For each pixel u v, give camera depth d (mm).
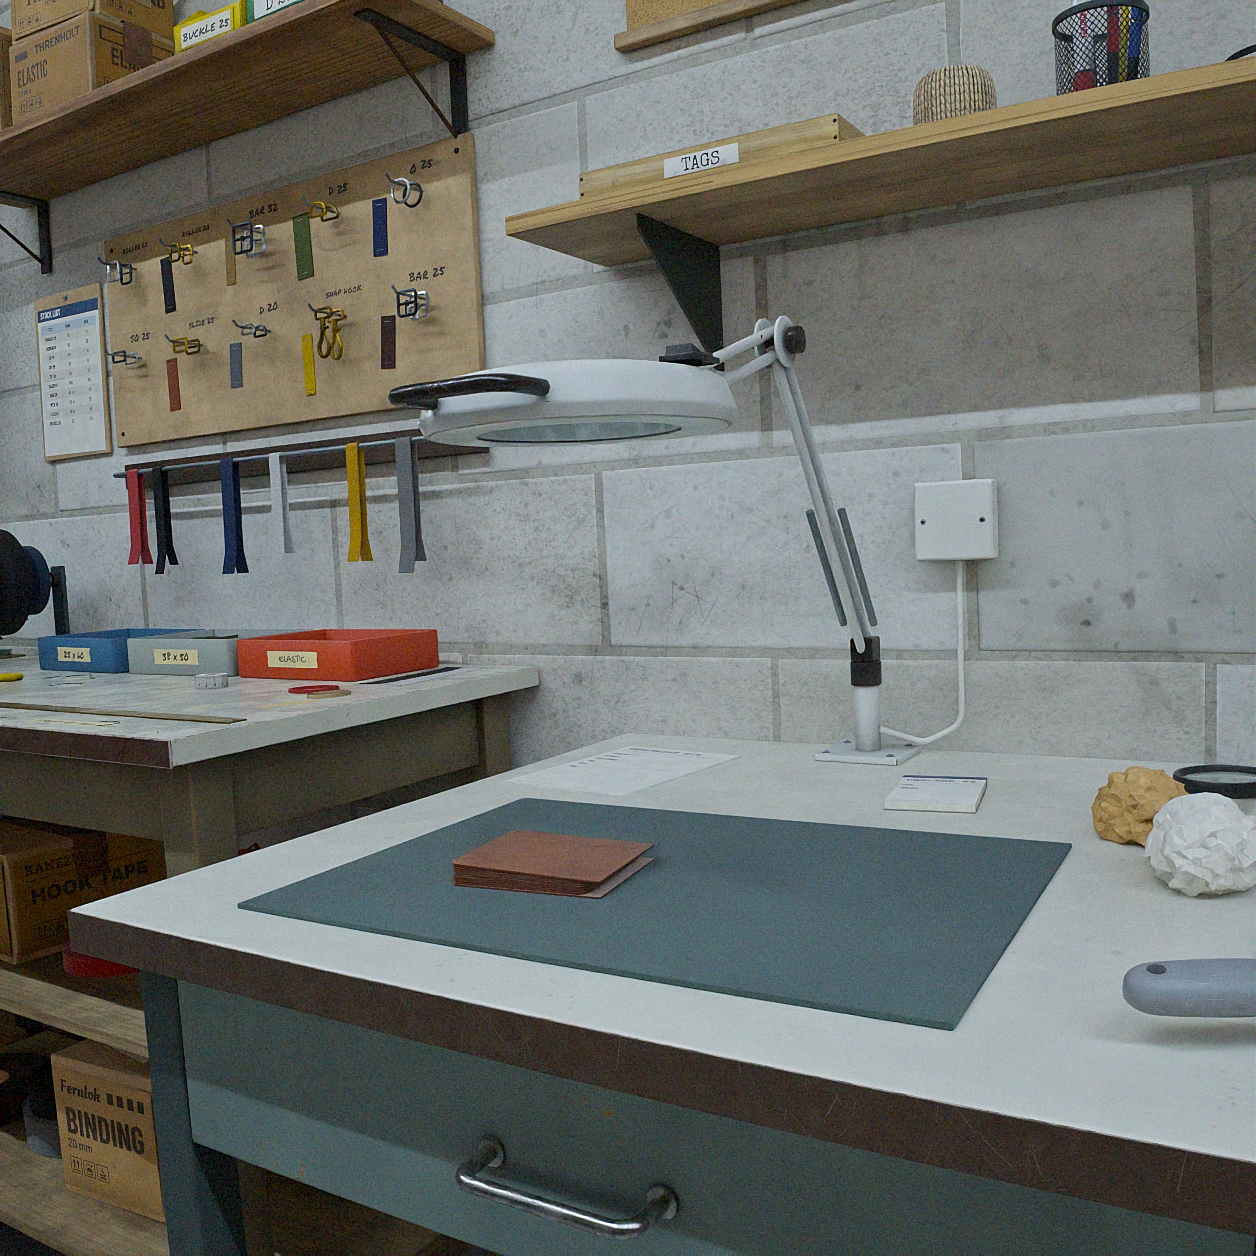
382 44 1415
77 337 1922
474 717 1442
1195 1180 424
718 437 1330
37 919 1522
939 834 873
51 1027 2028
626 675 1424
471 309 1477
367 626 1642
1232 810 704
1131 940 642
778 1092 513
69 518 1992
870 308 1224
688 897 751
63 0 1607
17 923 1500
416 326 1526
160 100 1547
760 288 1288
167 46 1679
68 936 1557
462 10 1461
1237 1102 456
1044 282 1130
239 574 1774
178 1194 809
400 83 1526
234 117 1627
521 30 1417
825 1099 502
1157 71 1056
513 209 1449
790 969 618
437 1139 666
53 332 1956
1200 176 1049
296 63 1456
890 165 1031
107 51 1592
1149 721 1115
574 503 1442
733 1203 565
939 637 1217
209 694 1337
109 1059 1458
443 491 1549
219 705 1233
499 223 1462
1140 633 1112
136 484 1776
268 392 1682
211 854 1088
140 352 1827
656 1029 559
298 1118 729
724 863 825
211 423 1753
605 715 1445
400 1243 1358
